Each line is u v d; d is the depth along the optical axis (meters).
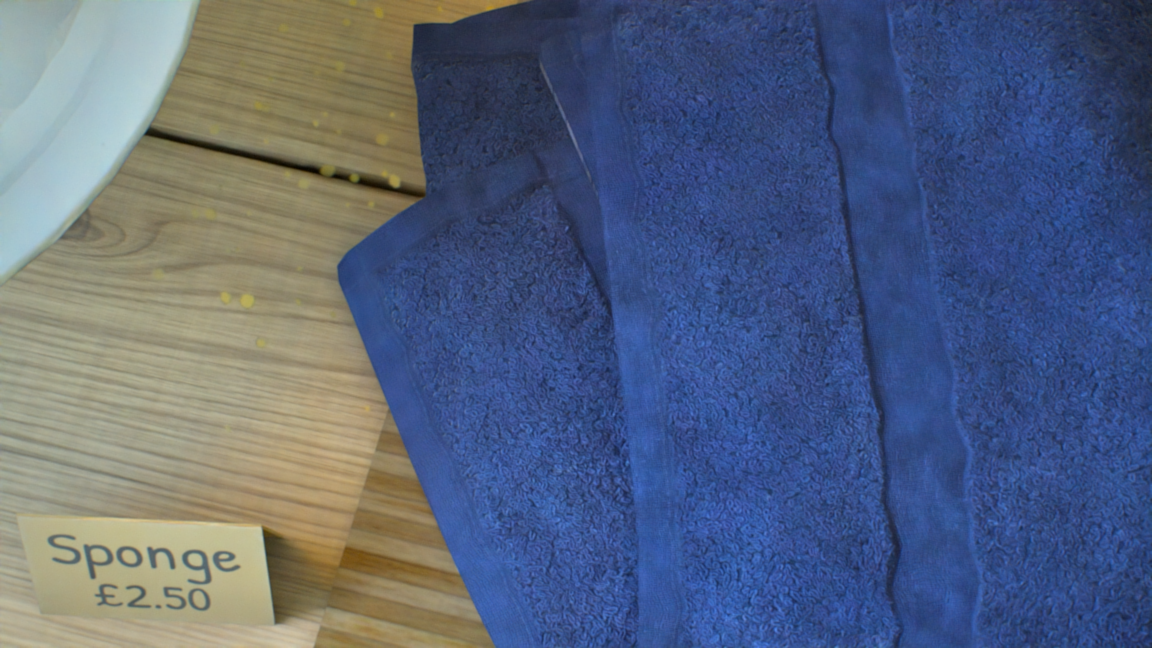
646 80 0.732
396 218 0.734
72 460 0.723
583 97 0.739
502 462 0.699
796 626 0.666
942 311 0.701
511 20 0.762
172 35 0.680
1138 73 0.732
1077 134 0.716
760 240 0.710
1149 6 0.751
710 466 0.688
